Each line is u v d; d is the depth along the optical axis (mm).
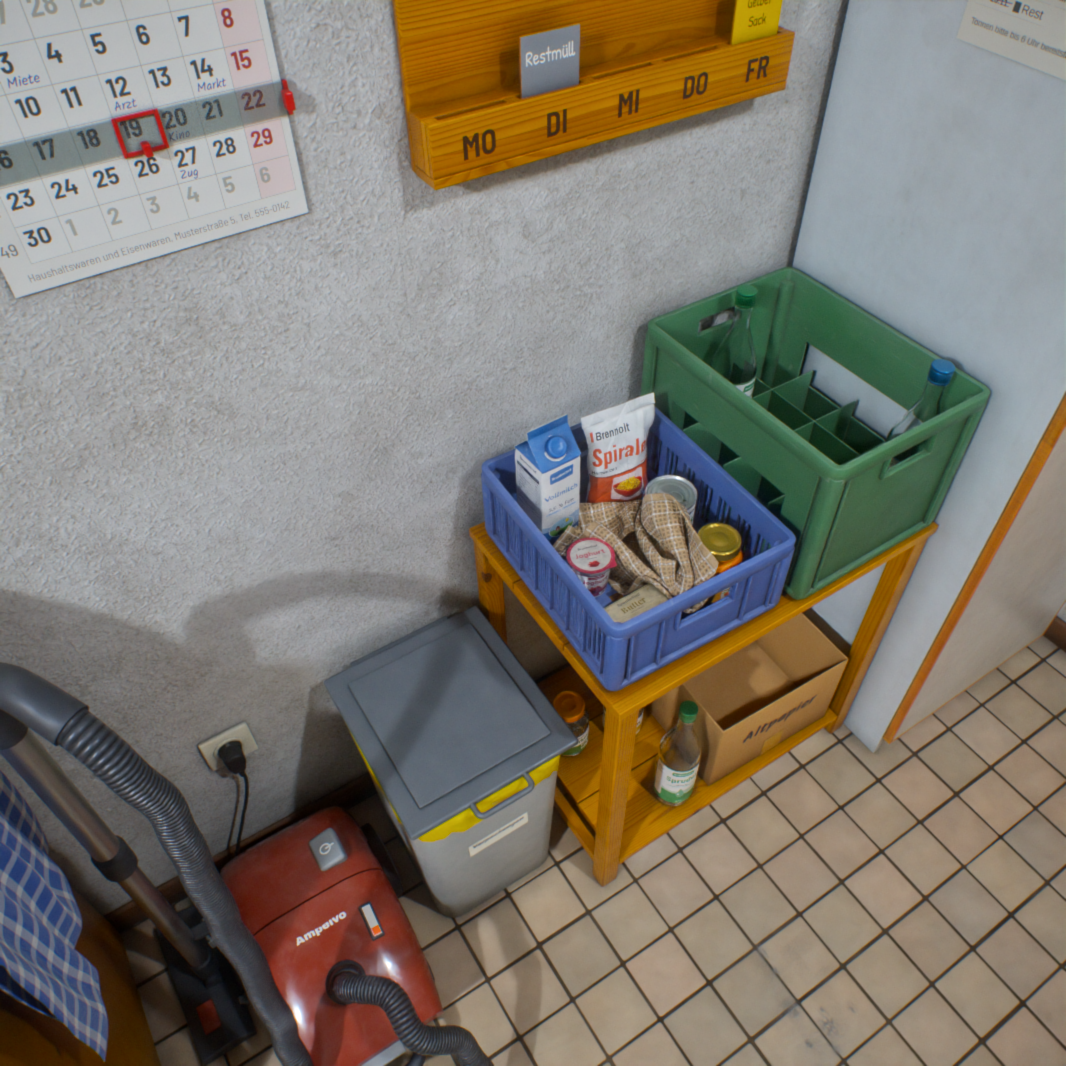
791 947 1544
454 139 921
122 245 854
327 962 1339
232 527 1156
